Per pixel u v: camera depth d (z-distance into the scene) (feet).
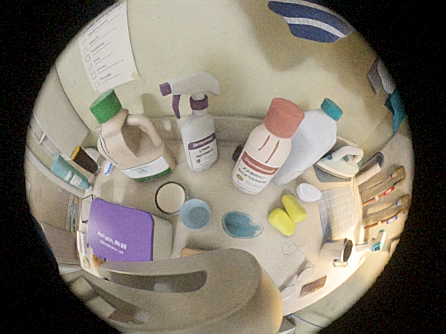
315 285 0.463
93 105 0.327
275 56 0.525
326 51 0.314
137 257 0.400
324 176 1.093
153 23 0.272
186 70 0.675
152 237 0.479
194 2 0.178
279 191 1.031
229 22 0.342
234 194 1.019
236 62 0.618
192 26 0.363
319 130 0.505
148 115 1.043
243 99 0.902
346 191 0.987
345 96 0.571
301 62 0.501
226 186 1.055
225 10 0.254
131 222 0.495
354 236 0.646
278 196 1.007
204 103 0.578
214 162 1.127
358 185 1.094
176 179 1.076
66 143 0.621
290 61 0.526
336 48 0.230
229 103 0.950
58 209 1.695
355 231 0.678
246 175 0.788
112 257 0.358
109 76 0.534
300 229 0.836
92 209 0.484
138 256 0.404
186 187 1.041
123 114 0.516
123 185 1.013
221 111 1.032
